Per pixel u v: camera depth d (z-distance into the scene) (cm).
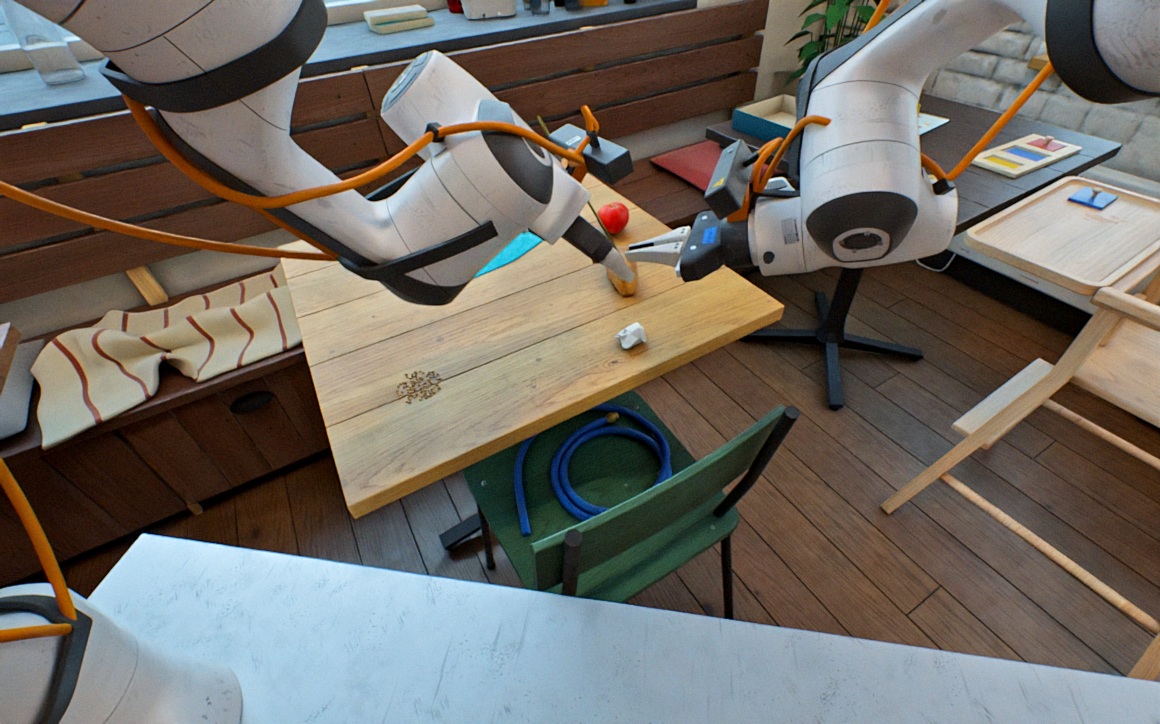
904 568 128.1
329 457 160.9
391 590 59.9
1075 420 135.0
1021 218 106.1
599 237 58.0
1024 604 120.7
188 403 126.7
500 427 69.7
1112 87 27.8
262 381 133.3
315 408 145.7
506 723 50.0
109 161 126.3
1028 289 192.9
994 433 111.5
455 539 133.8
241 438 139.2
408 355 81.2
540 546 57.8
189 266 152.7
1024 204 108.4
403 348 82.5
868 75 44.1
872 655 52.9
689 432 162.0
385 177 161.1
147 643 45.1
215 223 144.7
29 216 124.4
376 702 51.7
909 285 212.8
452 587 59.9
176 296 153.3
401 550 137.2
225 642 56.5
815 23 222.0
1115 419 158.6
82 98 123.7
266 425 140.8
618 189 192.8
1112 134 159.3
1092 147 126.7
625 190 192.0
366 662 54.4
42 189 123.1
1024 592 122.7
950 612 120.1
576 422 107.3
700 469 64.7
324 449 160.1
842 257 49.8
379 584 60.5
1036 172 118.2
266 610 58.8
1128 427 156.2
